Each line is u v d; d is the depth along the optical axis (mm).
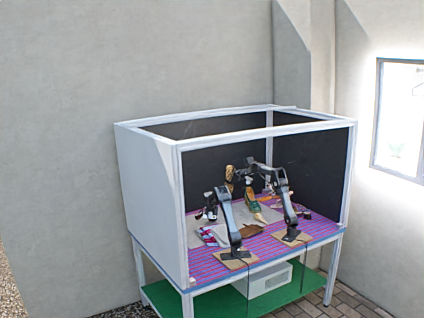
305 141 2558
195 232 2440
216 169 2782
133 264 2818
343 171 2304
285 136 2743
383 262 2534
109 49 2099
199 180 2744
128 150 2090
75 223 2456
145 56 2229
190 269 2048
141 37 2161
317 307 2747
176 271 1871
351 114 2468
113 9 1997
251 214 2701
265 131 1740
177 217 1679
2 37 1755
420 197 2102
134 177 2115
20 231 2277
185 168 2644
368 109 2308
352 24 2167
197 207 2831
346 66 2358
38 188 2234
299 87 2530
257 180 3032
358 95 2350
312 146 2508
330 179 2436
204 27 2328
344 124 2019
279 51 2593
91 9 1934
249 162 2485
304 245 2238
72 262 2555
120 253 2723
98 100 2205
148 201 1989
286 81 2637
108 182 2461
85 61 2060
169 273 1986
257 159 2946
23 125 2033
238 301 2544
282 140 2789
